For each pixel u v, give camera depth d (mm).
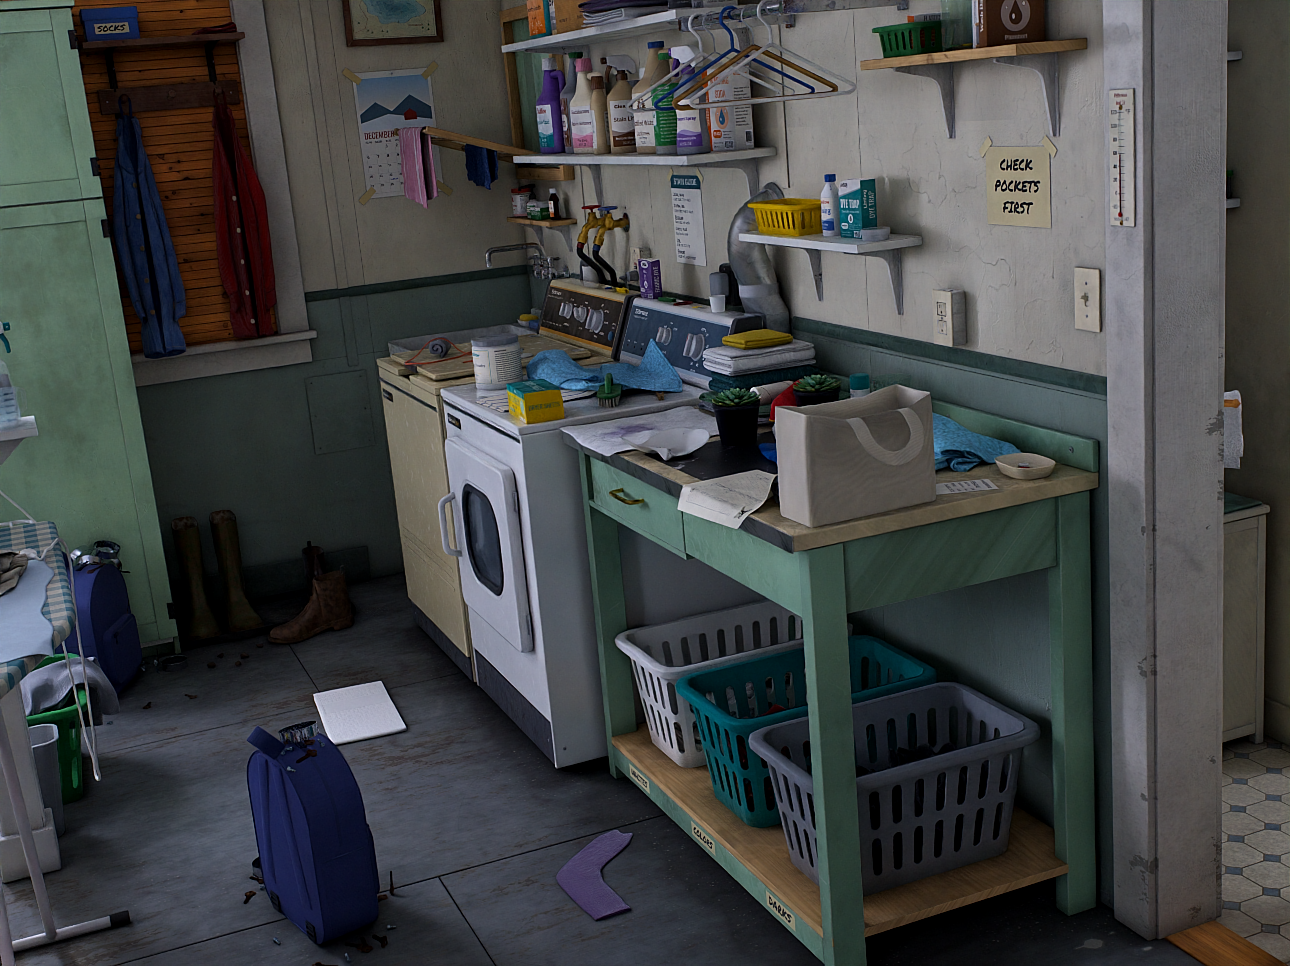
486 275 5707
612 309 4575
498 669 4260
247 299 5241
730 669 3496
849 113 3484
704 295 4371
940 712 3288
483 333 5675
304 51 5309
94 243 4755
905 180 3322
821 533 2675
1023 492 2827
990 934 3042
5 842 3602
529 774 3955
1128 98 2609
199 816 3885
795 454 2684
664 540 3291
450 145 5424
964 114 3084
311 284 5472
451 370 4452
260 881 3516
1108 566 2914
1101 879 3110
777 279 3945
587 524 3739
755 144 3928
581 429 3649
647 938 3138
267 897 3445
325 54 5338
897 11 3239
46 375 4781
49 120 4645
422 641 5028
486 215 5670
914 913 2927
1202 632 2863
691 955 3062
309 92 5342
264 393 5482
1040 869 3041
